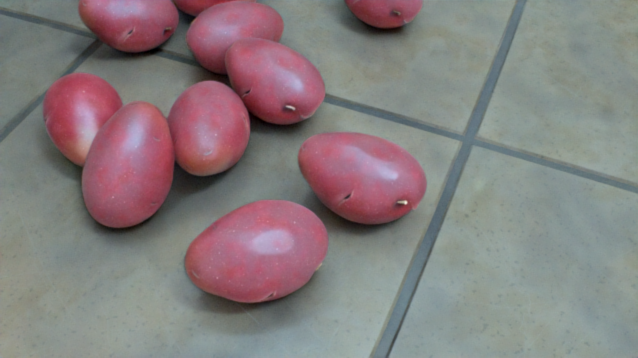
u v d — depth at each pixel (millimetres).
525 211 438
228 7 506
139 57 555
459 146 481
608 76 534
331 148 404
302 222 371
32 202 447
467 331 377
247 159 473
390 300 393
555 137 485
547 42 566
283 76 457
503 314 385
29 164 472
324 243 377
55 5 615
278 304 392
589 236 422
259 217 365
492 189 451
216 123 423
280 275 361
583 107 508
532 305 388
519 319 382
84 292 397
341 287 399
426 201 444
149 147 404
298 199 447
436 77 533
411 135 487
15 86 533
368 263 411
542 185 453
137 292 398
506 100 514
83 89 444
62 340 375
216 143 417
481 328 379
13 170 468
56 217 438
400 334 377
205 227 431
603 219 432
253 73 462
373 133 489
